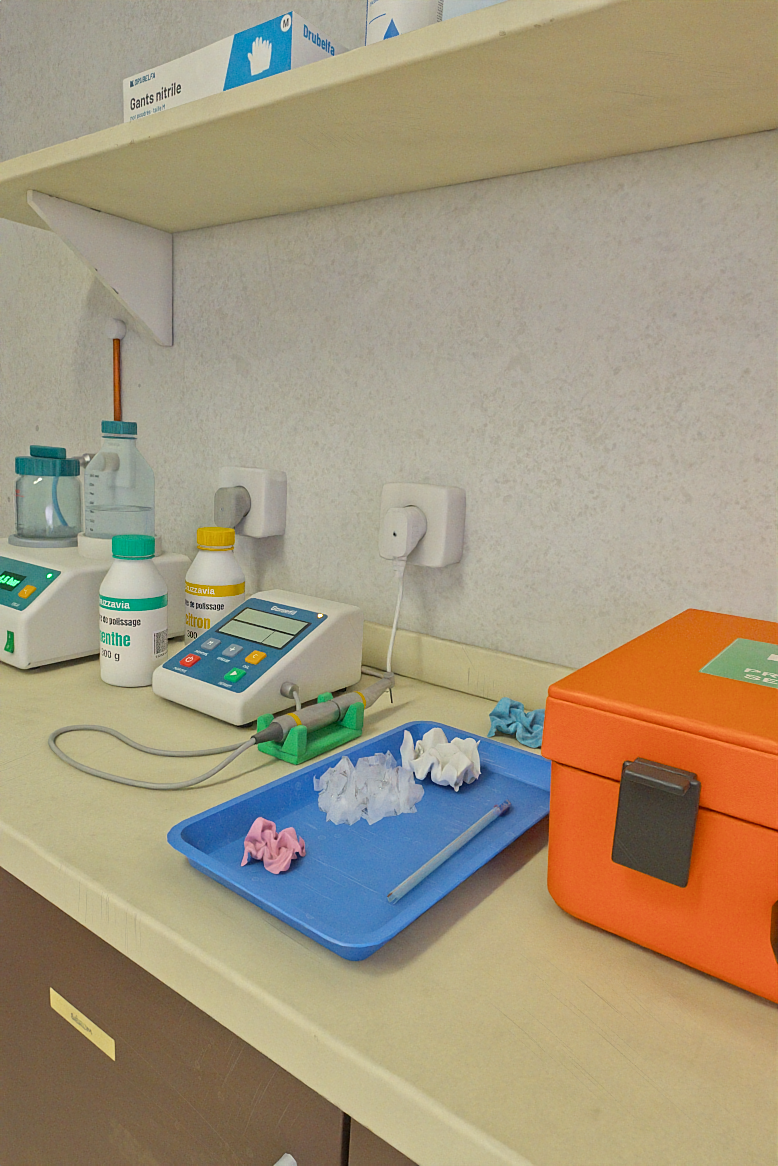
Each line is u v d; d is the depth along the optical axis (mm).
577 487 692
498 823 504
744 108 535
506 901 421
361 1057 310
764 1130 286
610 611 687
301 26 610
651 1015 341
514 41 465
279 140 642
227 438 955
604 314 659
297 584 913
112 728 630
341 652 729
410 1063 307
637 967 373
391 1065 306
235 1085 385
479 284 726
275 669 659
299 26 608
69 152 722
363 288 806
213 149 671
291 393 883
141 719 653
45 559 807
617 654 453
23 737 602
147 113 722
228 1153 396
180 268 970
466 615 778
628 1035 329
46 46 1080
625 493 667
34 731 615
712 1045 326
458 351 748
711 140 595
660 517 651
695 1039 329
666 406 638
